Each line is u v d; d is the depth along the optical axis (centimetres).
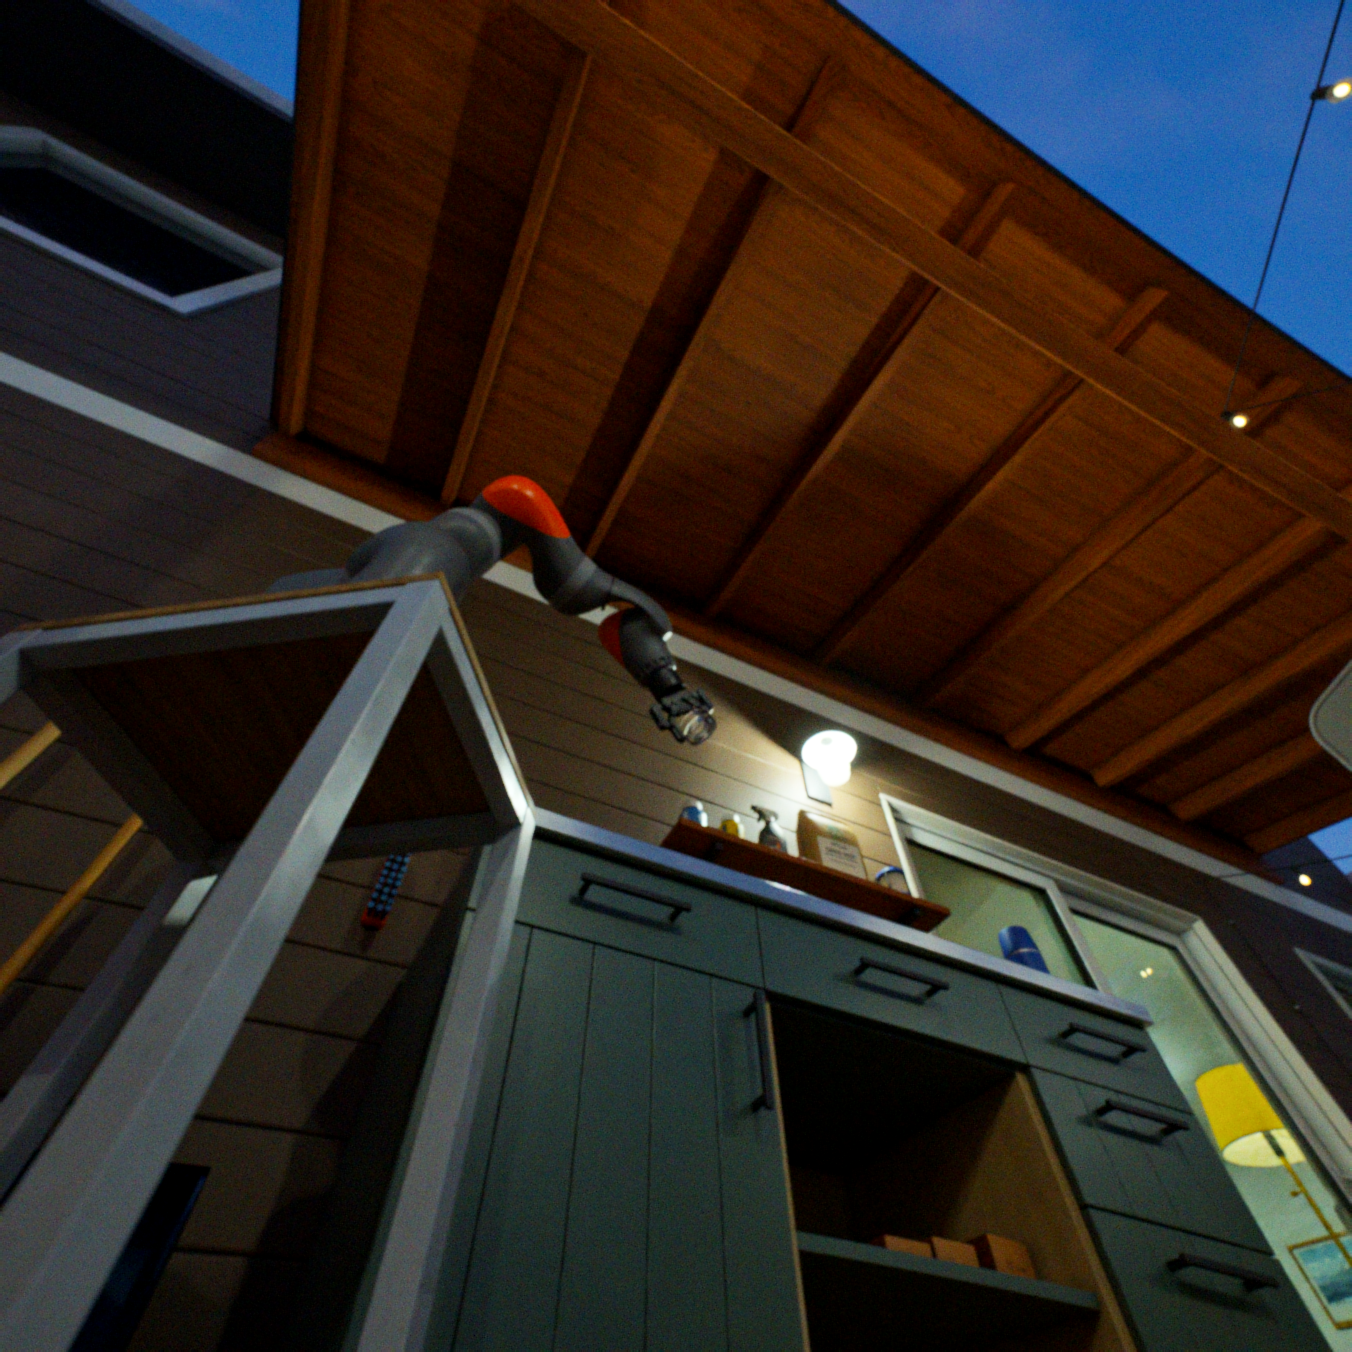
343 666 77.2
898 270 227.6
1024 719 369.0
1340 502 243.9
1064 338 211.4
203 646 71.5
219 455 246.3
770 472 279.1
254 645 71.6
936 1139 138.7
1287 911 386.2
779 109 201.7
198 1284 103.7
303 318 238.0
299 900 43.8
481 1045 68.0
